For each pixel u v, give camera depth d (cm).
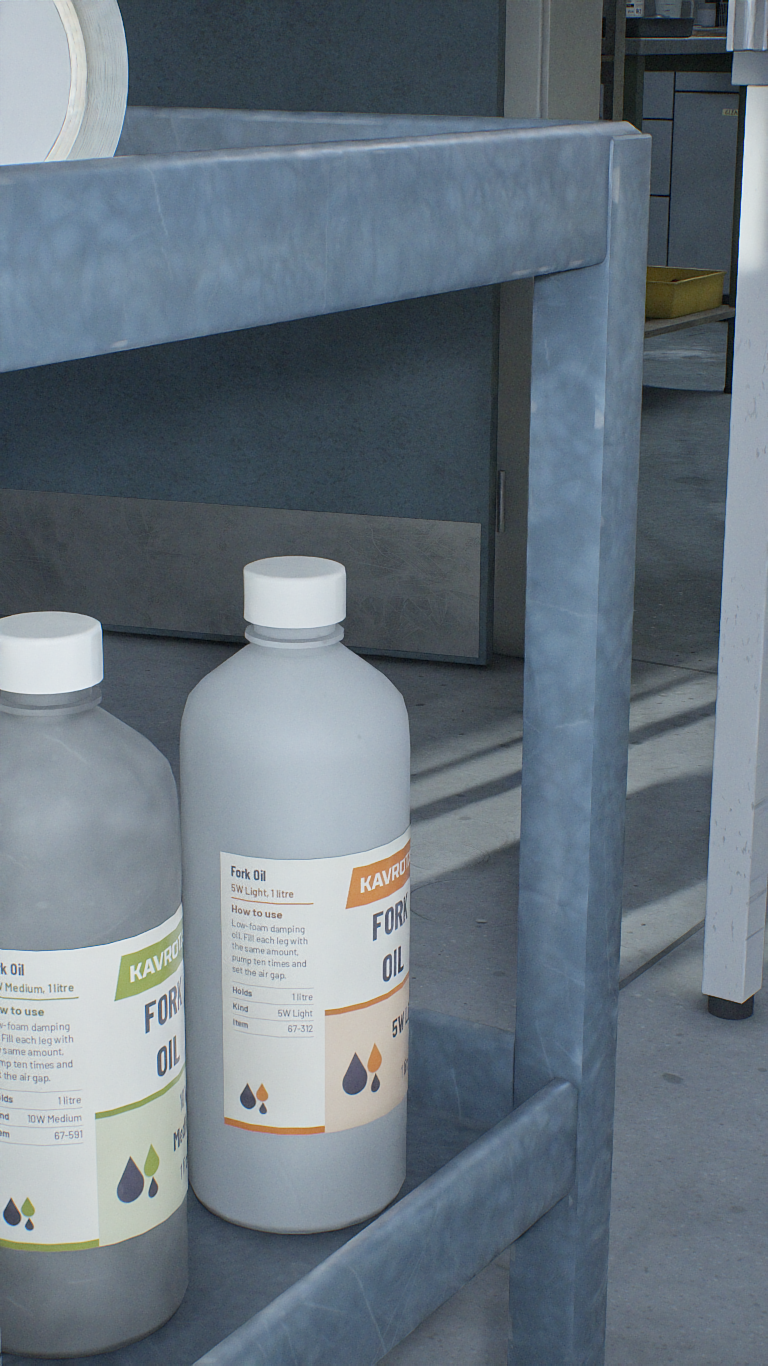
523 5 310.6
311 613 74.8
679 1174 185.3
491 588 327.4
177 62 318.5
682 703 313.9
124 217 52.8
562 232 71.0
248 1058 77.1
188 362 330.2
